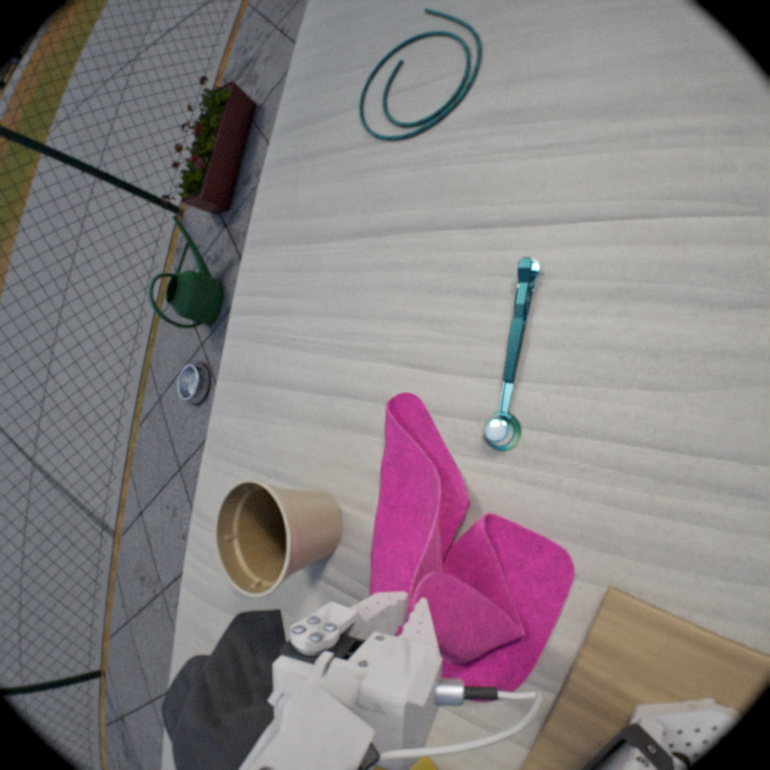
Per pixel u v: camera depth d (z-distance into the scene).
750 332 0.241
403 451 0.349
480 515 0.323
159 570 1.864
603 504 0.277
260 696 0.376
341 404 0.413
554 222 0.322
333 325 0.434
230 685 0.375
